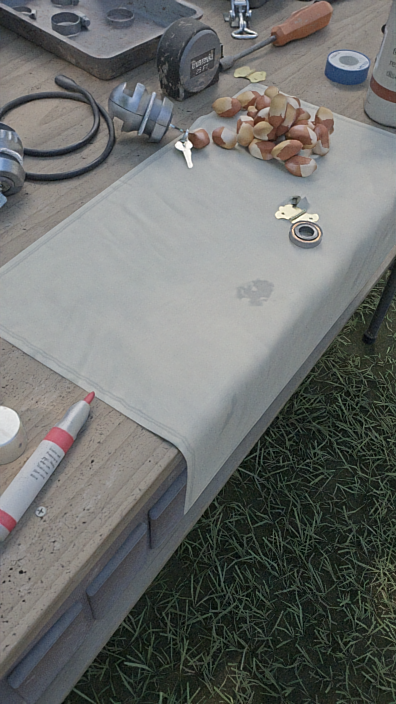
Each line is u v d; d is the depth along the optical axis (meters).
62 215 0.574
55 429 0.412
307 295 0.522
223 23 0.835
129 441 0.427
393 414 1.344
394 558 1.119
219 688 0.997
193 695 0.960
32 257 0.536
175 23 0.669
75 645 0.732
